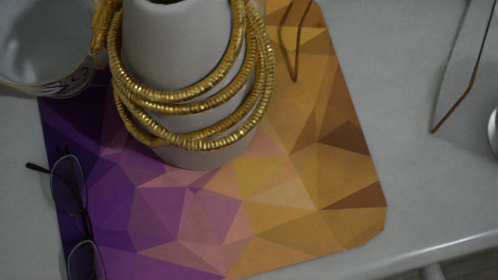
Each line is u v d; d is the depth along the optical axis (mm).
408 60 497
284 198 461
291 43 501
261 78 382
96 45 320
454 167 469
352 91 489
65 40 483
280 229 454
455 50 499
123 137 478
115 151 474
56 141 477
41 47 481
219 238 452
